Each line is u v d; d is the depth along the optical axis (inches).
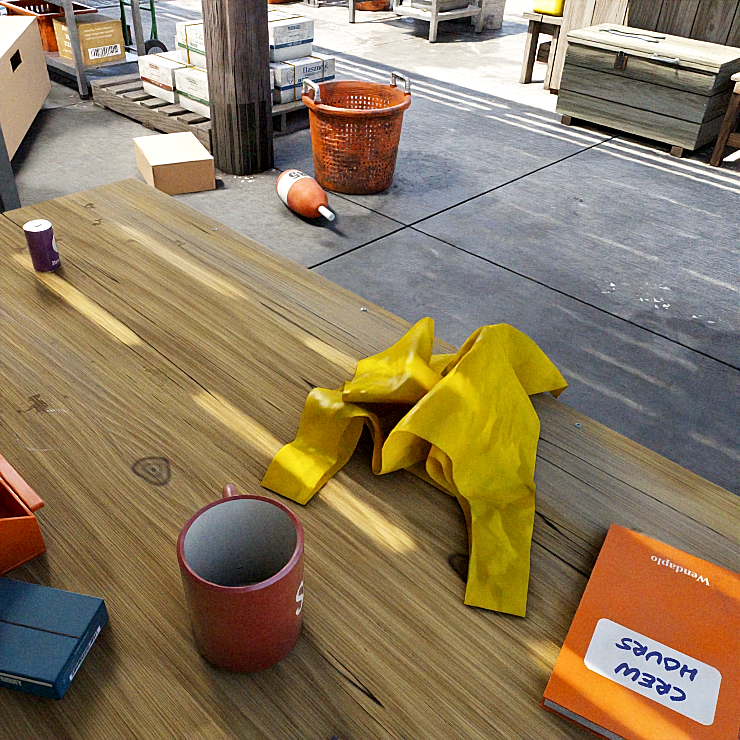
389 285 97.53
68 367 30.29
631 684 19.27
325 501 24.80
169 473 25.56
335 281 97.79
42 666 18.59
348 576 22.32
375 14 248.56
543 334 89.32
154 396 28.99
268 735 18.28
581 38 147.19
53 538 23.02
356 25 232.57
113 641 20.20
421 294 95.96
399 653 20.28
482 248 107.68
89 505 24.20
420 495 25.22
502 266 103.56
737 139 136.02
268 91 122.31
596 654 19.94
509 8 268.66
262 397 29.23
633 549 23.01
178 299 35.05
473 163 136.27
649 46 140.68
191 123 134.72
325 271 99.92
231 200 117.85
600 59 146.60
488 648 20.52
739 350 88.29
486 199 122.66
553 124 157.67
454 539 23.69
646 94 143.09
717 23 145.58
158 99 143.77
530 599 21.92
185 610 21.10
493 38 225.58
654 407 78.47
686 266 105.78
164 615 20.94
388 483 25.62
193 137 125.87
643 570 22.35
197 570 19.86
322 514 24.32
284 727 18.46
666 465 26.99
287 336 32.87
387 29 229.65
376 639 20.60
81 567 22.17
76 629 19.49
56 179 121.74
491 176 131.30
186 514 24.06
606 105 149.59
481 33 230.82
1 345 31.36
